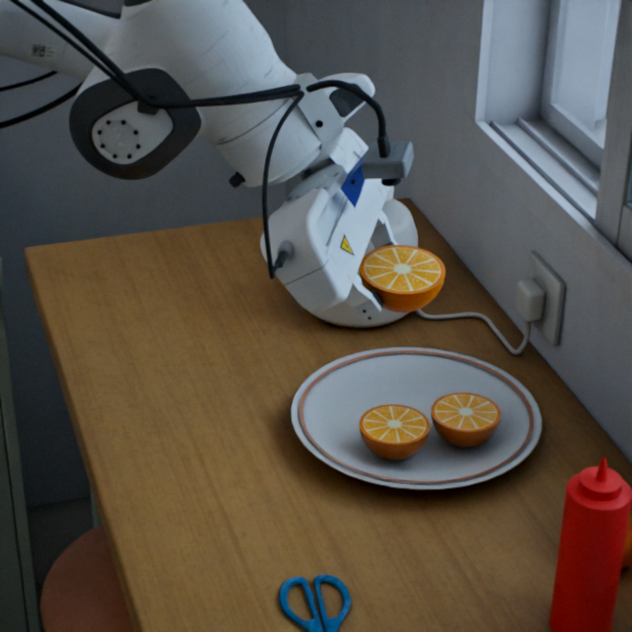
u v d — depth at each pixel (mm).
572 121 1766
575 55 1742
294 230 1151
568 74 1832
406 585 1375
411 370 1665
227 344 1740
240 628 1322
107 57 1105
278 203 2761
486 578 1384
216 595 1360
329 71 2375
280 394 1649
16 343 2744
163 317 1792
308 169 1257
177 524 1449
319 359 1713
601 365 1586
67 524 2894
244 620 1331
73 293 1841
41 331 2747
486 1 1733
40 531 2875
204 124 1167
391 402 1623
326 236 1181
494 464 1504
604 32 1817
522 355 1725
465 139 1850
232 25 1134
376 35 2129
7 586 2291
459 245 1937
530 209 1692
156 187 2667
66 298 1830
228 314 1800
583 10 1792
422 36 1953
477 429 1517
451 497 1491
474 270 1899
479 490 1501
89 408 1621
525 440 1535
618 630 1325
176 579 1379
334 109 1176
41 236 2648
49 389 2817
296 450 1558
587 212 1615
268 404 1632
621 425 1562
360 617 1336
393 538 1434
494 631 1322
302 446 1564
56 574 1782
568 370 1669
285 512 1467
